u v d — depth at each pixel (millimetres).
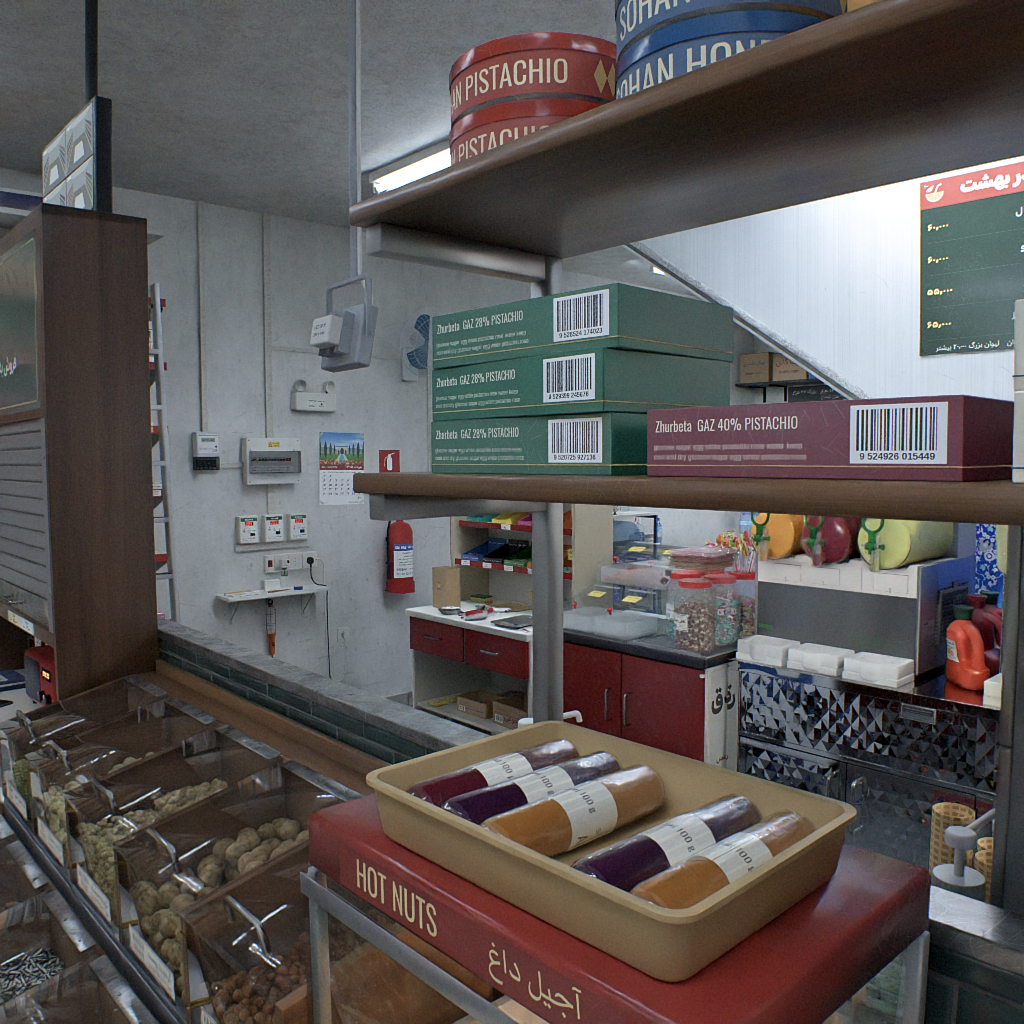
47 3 2451
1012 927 653
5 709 2295
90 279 1741
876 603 2826
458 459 742
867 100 501
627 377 629
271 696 1488
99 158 2066
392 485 749
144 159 3823
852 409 484
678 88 511
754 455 531
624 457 630
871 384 3457
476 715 3952
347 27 2663
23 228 1787
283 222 4815
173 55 2821
